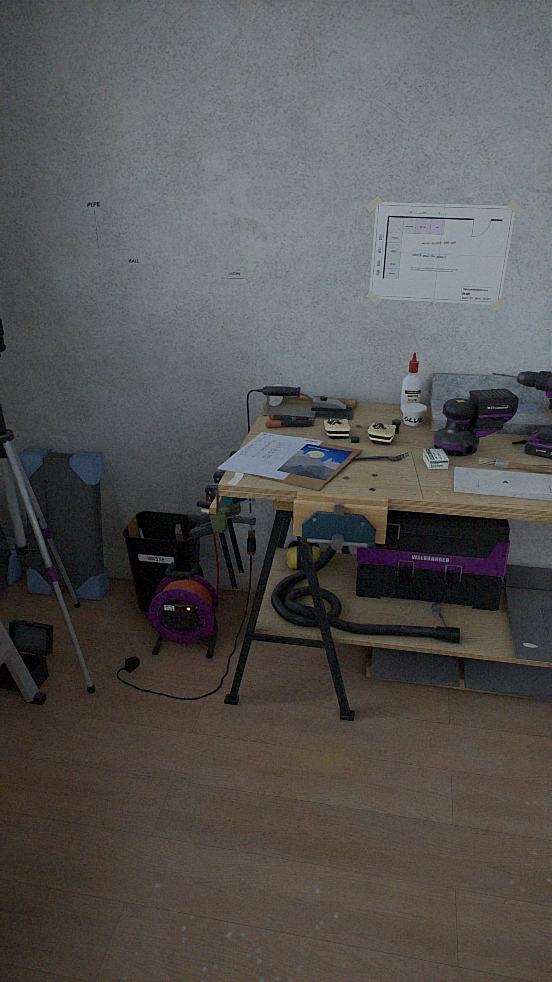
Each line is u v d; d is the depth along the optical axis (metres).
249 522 2.318
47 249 2.537
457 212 2.226
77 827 2.002
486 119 2.104
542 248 2.225
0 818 2.032
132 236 2.458
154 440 2.791
